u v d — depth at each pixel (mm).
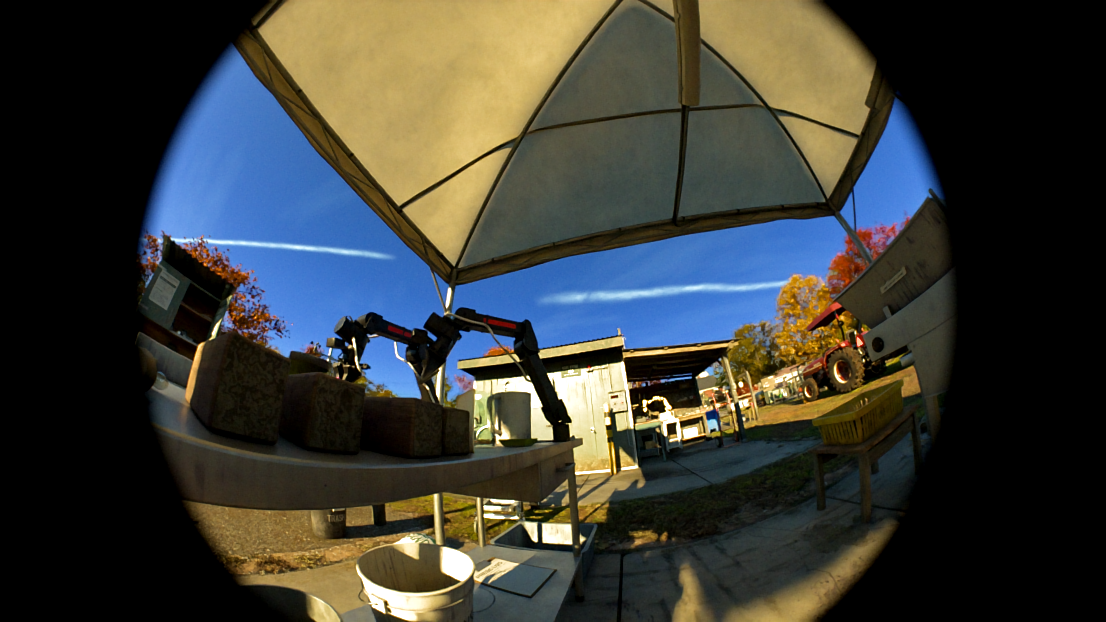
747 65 785
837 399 3138
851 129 630
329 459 115
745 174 1289
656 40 861
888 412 427
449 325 722
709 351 4766
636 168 1381
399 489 152
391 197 1320
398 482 155
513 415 742
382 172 1164
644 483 2747
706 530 1030
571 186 1501
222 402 61
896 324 334
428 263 1659
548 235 1809
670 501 1815
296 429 133
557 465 696
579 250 1700
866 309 502
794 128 963
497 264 1930
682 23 470
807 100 708
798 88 685
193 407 57
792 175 1226
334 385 165
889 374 2056
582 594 650
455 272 1954
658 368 6089
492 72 927
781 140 1087
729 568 569
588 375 5113
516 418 739
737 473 1964
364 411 245
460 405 442
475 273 1958
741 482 1627
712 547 813
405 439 218
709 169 1314
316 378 150
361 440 227
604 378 4984
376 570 309
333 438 147
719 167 1289
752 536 739
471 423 380
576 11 756
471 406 396
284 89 467
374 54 602
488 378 5732
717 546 803
